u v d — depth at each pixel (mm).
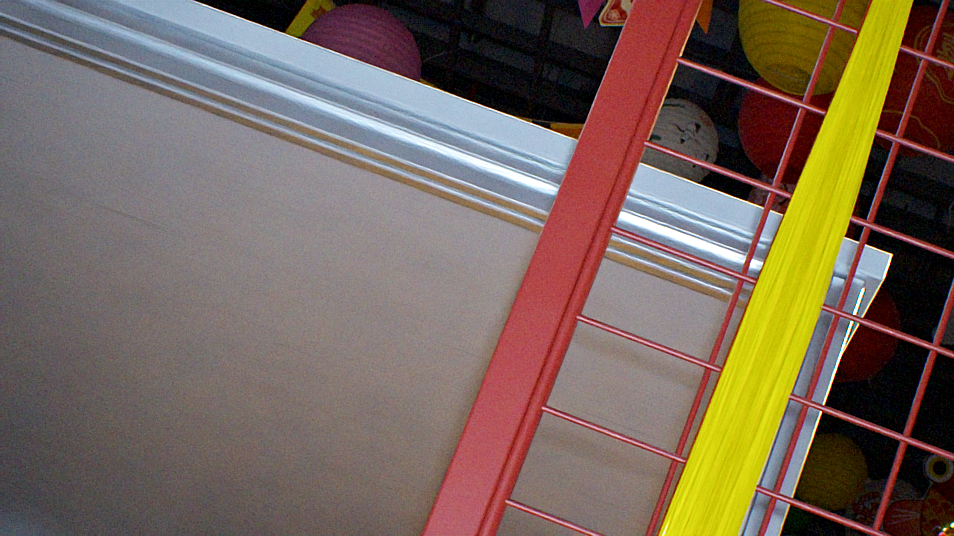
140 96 1897
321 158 1878
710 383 2001
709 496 1105
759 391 1124
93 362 2573
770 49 5483
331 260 2062
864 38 1203
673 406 2078
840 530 10008
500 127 1739
